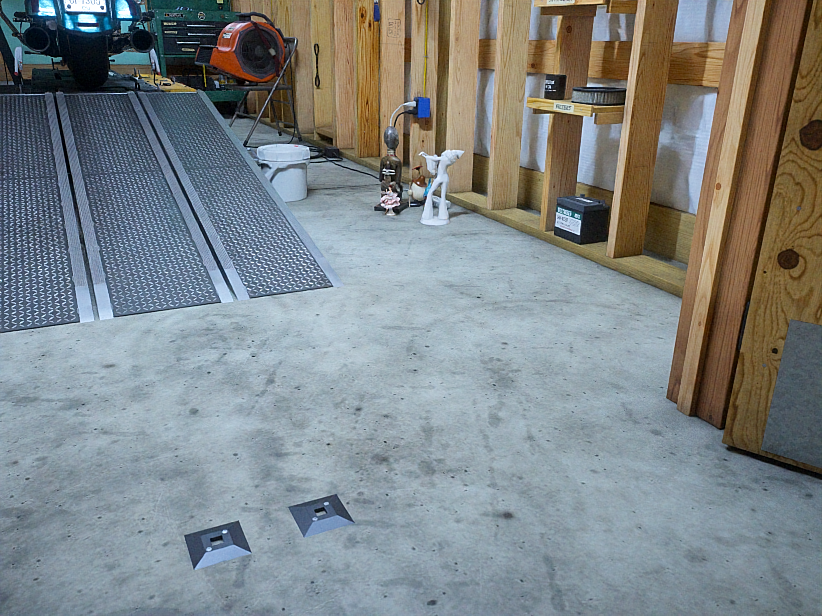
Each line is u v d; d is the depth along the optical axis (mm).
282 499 1257
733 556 1137
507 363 1793
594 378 1721
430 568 1099
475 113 3760
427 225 3093
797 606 1040
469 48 3341
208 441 1432
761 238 1357
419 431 1478
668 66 2350
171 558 1114
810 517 1234
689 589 1067
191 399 1595
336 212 3297
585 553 1137
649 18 2253
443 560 1116
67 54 4261
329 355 1823
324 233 2945
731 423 1406
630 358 1831
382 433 1469
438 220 3120
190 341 1894
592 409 1577
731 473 1353
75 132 3234
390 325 2018
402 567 1100
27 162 2898
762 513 1241
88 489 1279
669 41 2317
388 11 3938
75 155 3002
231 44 4938
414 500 1259
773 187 1323
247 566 1099
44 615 1005
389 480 1314
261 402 1586
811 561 1130
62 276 2195
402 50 4047
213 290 2218
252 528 1182
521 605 1031
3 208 2537
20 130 3186
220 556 1115
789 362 1308
